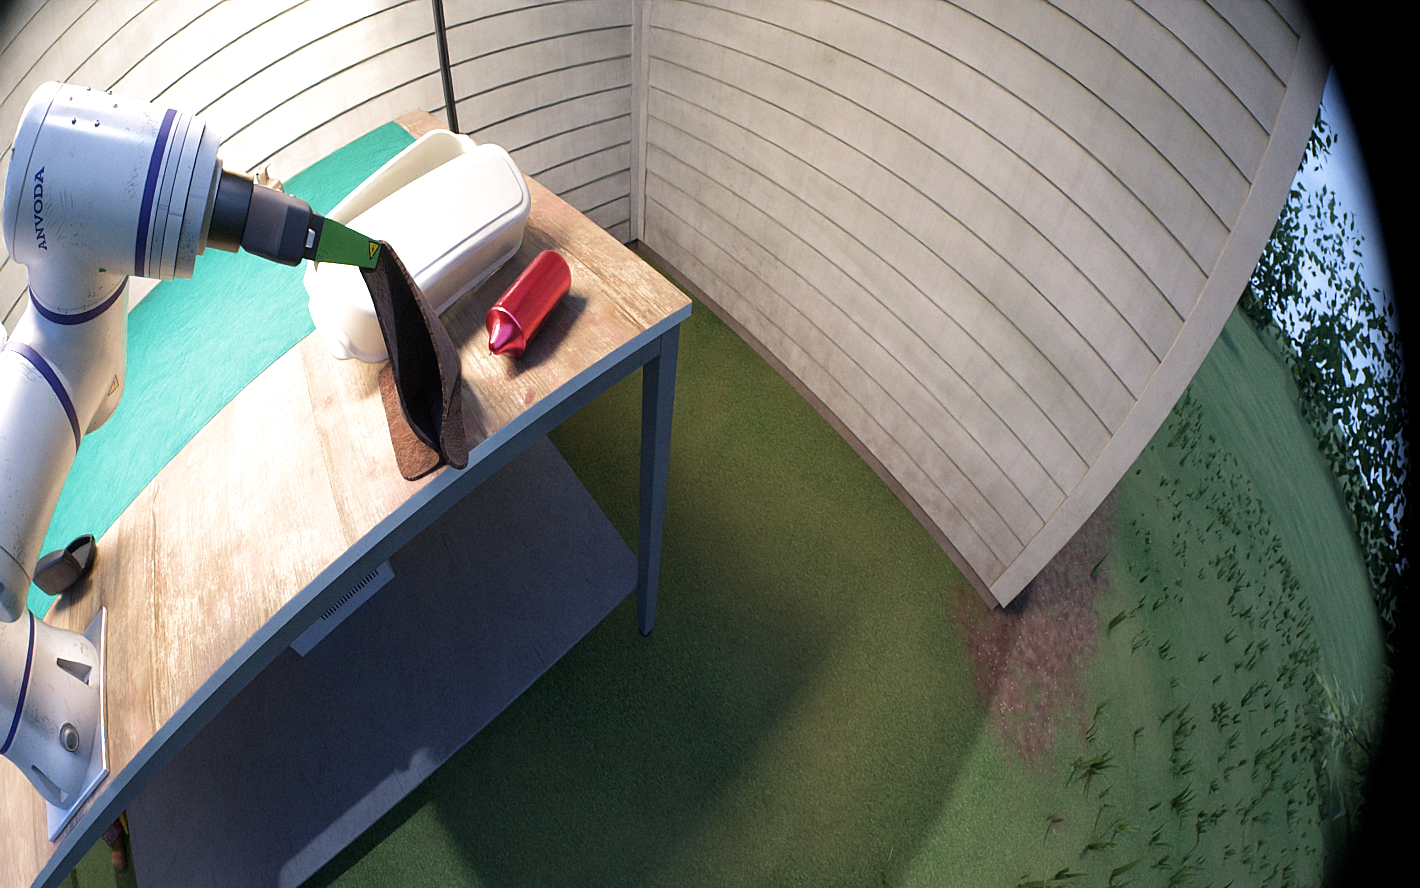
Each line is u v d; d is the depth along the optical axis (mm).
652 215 2119
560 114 1607
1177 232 465
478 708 972
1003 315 995
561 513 1240
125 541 364
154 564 356
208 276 706
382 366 524
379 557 446
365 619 1051
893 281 1268
